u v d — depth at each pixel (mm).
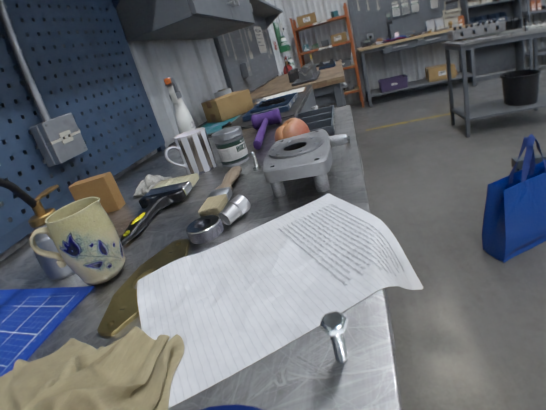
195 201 627
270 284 335
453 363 1089
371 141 3560
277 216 474
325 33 5270
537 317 1130
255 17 3057
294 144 601
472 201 1972
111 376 260
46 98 764
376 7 4915
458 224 1807
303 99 1497
